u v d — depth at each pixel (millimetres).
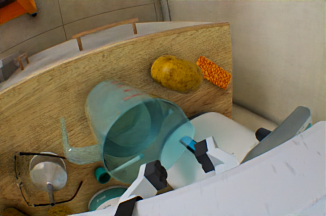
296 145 70
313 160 58
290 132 215
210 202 76
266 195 62
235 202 69
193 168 348
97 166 382
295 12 472
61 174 306
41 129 291
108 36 499
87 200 403
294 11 473
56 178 297
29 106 265
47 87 272
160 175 142
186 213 78
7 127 252
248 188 70
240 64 846
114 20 1046
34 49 864
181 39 365
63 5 845
